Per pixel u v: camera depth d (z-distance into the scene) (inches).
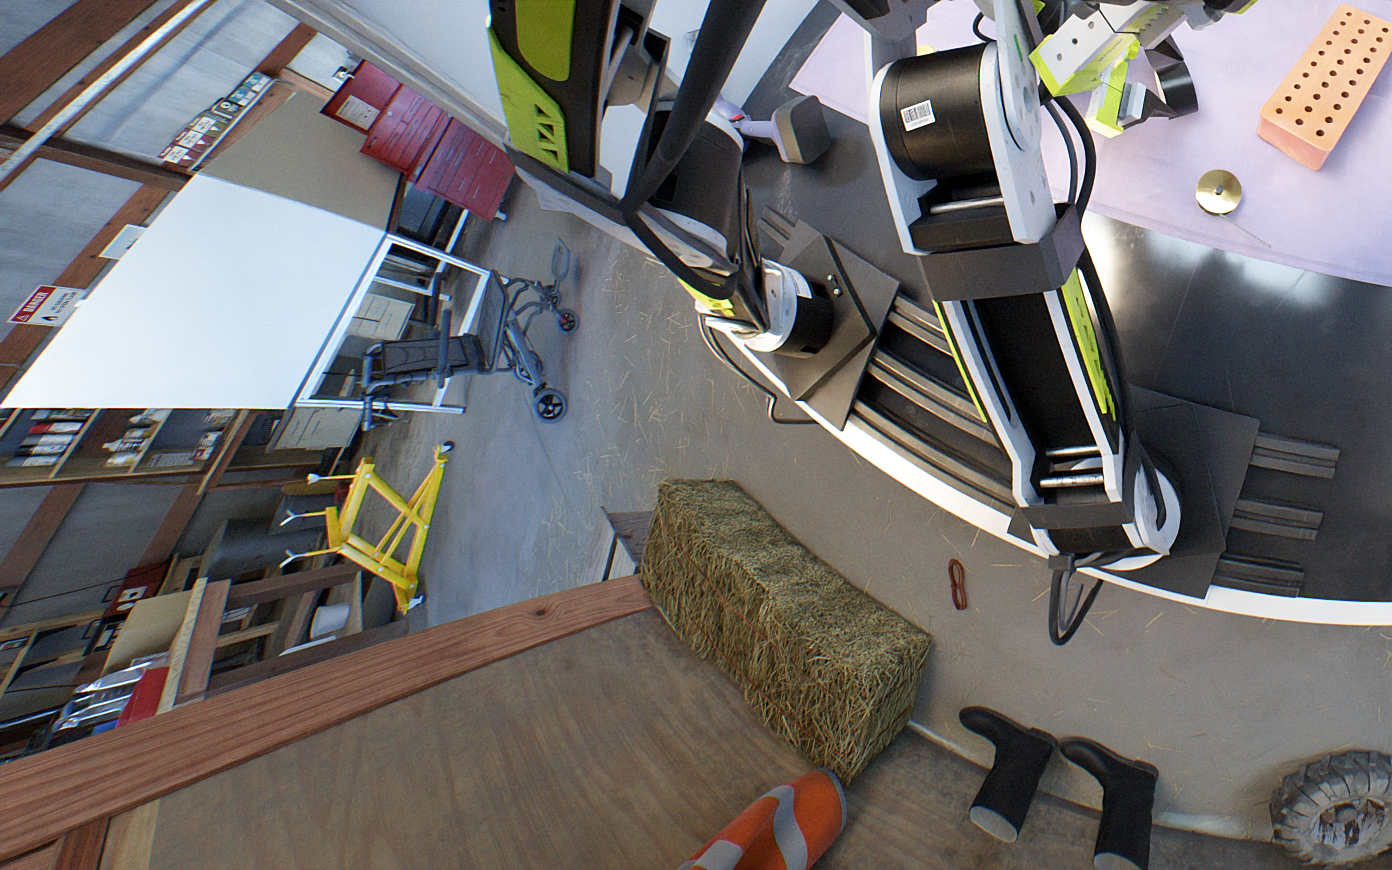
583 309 31.64
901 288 16.95
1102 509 7.02
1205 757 13.47
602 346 29.59
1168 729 16.41
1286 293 17.43
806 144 18.89
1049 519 6.89
